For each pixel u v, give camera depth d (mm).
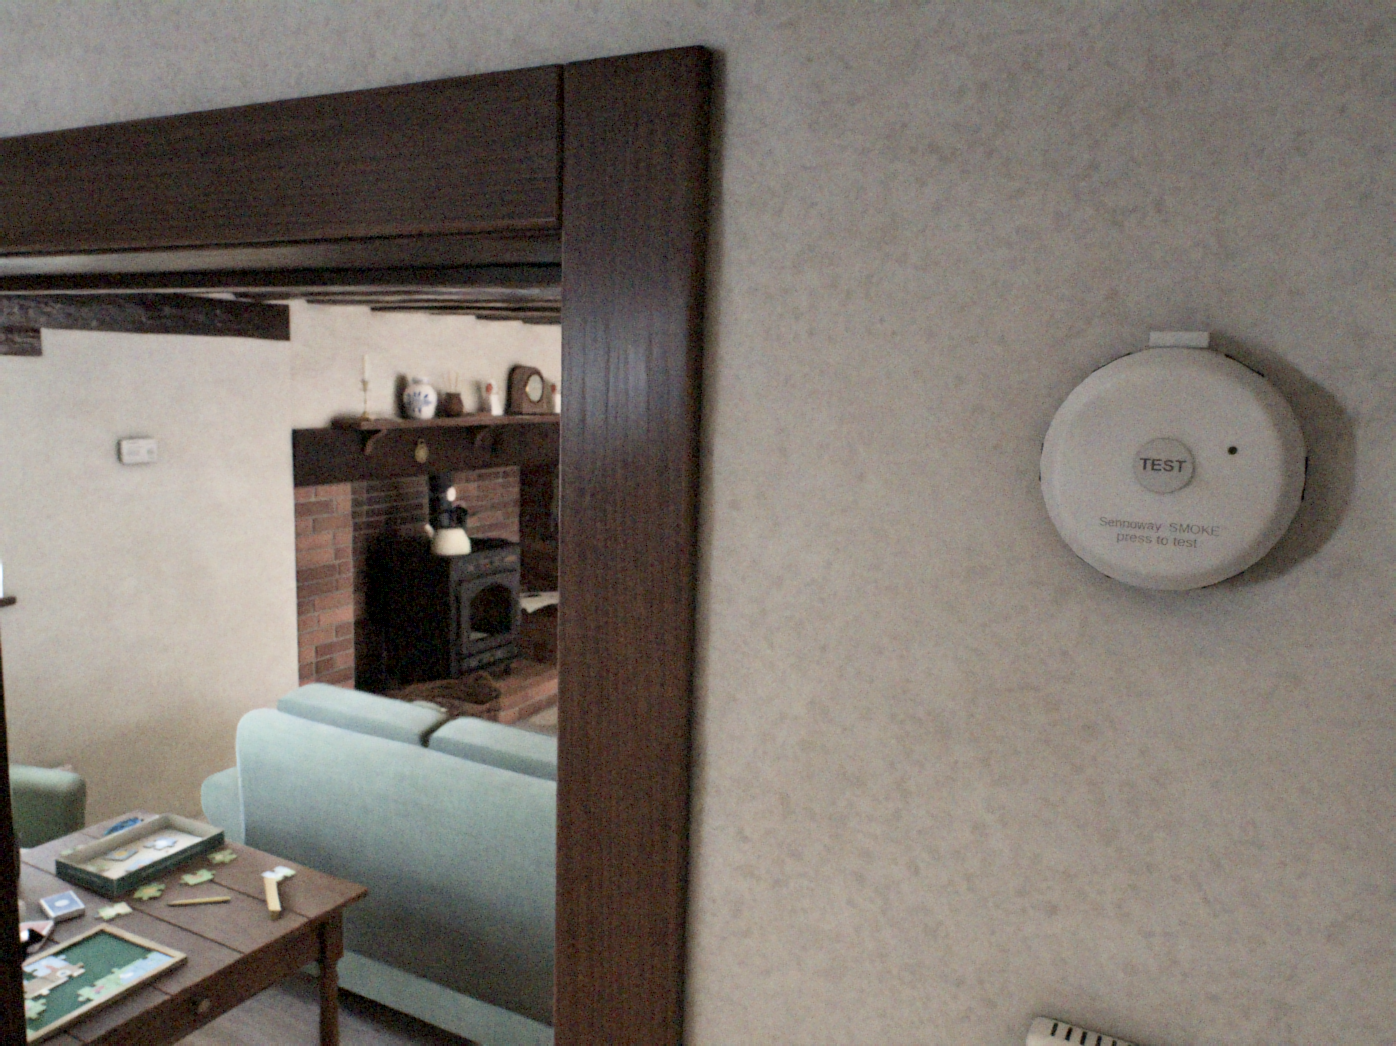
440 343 4868
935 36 525
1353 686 471
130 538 3615
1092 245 502
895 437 558
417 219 675
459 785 2603
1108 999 538
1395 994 477
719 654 623
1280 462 445
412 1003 2781
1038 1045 533
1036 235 513
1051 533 525
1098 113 494
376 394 4550
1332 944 487
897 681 572
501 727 2821
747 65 573
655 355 604
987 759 554
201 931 2067
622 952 664
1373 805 473
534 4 632
